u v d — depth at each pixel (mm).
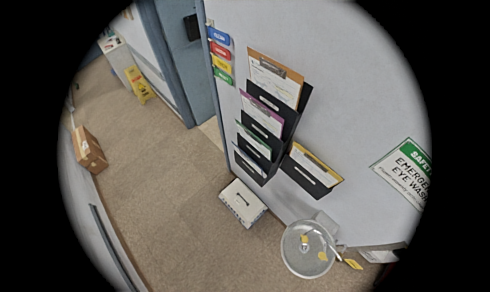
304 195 991
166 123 2531
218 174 2108
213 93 1034
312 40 406
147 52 1656
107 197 1932
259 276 1555
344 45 355
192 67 1762
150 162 2190
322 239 904
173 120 2560
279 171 1047
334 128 534
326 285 1491
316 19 361
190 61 1694
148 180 2060
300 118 624
